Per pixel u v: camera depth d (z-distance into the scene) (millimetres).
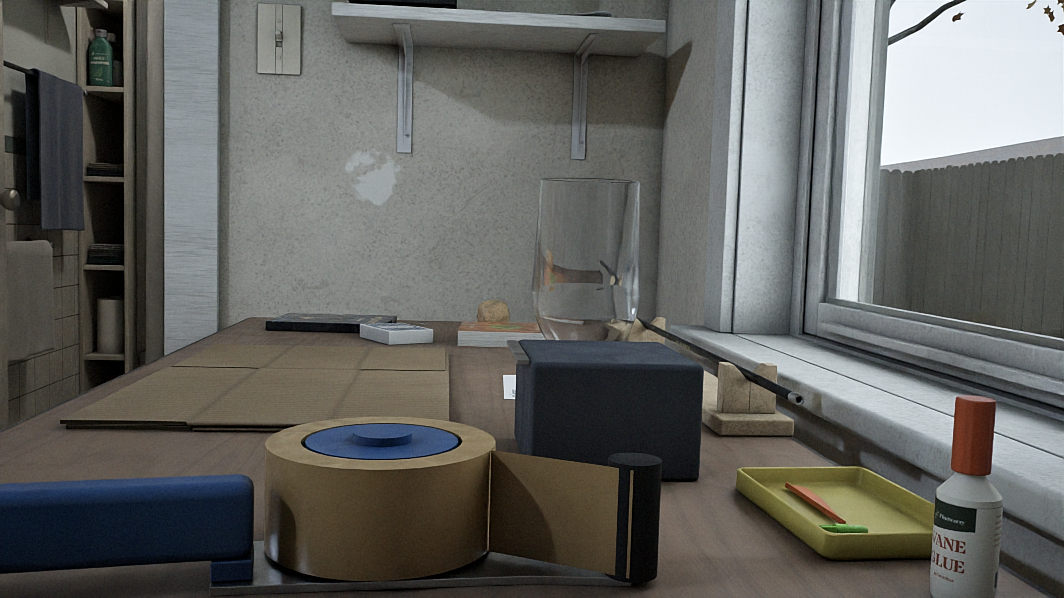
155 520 375
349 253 1564
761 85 1160
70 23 3183
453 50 1552
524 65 1566
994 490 389
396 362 995
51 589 381
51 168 2869
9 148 2758
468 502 406
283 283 1557
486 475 418
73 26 3208
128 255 3312
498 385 912
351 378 883
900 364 908
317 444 422
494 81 1563
